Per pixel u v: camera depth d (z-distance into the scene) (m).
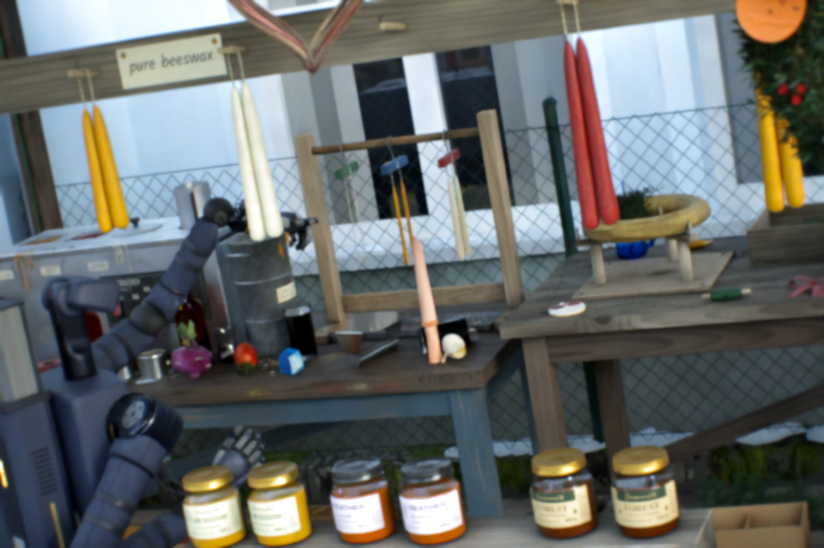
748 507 2.274
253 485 2.263
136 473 3.275
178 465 4.770
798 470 4.351
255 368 4.067
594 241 3.805
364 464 2.240
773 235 3.800
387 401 3.858
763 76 1.426
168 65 2.076
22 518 3.378
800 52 1.396
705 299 3.579
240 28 2.030
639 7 1.857
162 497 5.057
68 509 3.403
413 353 3.952
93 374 3.480
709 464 4.438
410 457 4.817
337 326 3.965
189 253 3.856
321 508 4.311
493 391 3.909
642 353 3.615
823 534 2.308
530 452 4.669
